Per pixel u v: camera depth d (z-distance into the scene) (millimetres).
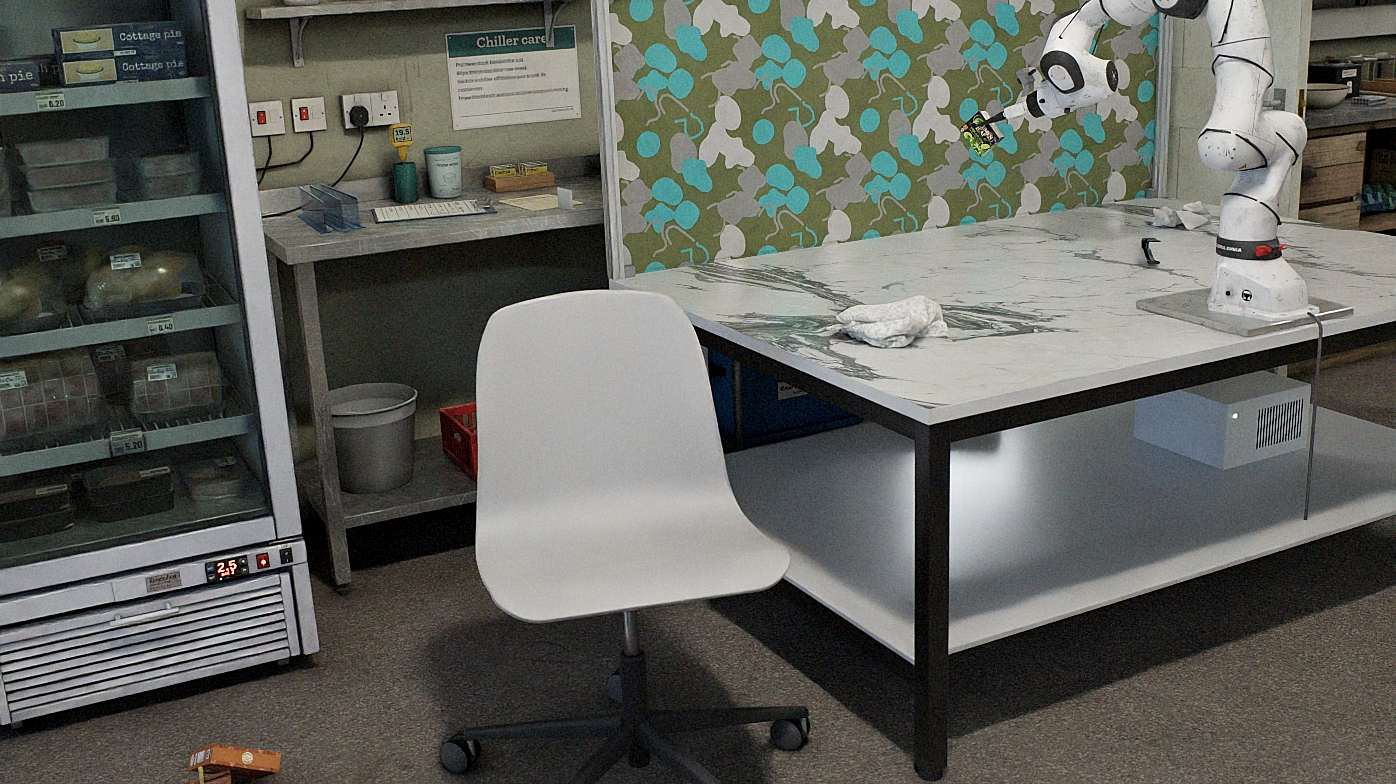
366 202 3911
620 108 3488
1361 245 3565
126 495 3088
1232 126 2816
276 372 3030
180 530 3027
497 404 2686
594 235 4293
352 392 3866
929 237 3890
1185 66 4449
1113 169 4245
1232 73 2846
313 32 3797
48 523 3031
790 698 3024
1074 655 3144
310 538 3992
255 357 3003
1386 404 4671
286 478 3094
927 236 3904
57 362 3004
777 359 2902
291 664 3271
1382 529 3711
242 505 3155
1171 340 2813
